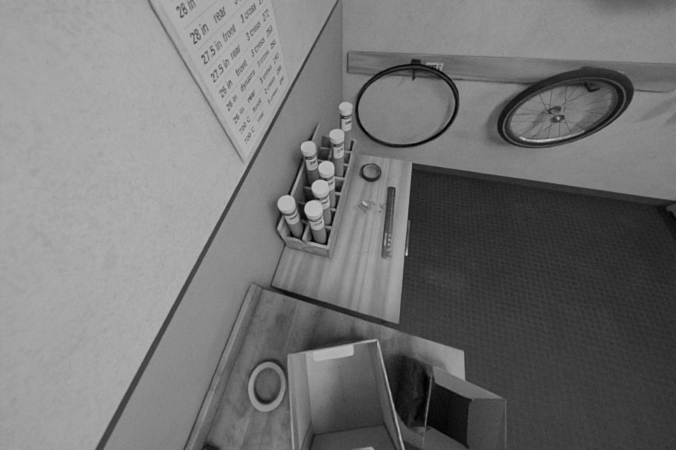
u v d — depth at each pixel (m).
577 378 1.202
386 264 0.861
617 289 1.391
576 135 1.267
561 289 1.420
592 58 1.055
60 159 0.226
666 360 1.204
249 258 0.662
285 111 0.719
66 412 0.272
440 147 1.730
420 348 0.621
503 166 1.716
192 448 0.513
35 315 0.229
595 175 1.565
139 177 0.306
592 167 1.520
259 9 0.477
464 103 1.396
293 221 0.725
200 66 0.357
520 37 1.063
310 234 0.843
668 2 0.860
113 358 0.316
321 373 0.613
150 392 0.392
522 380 1.220
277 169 0.740
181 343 0.446
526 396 1.186
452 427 0.516
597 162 1.480
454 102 1.408
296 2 0.656
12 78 0.188
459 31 1.107
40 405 0.246
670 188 1.492
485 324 1.366
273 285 0.863
